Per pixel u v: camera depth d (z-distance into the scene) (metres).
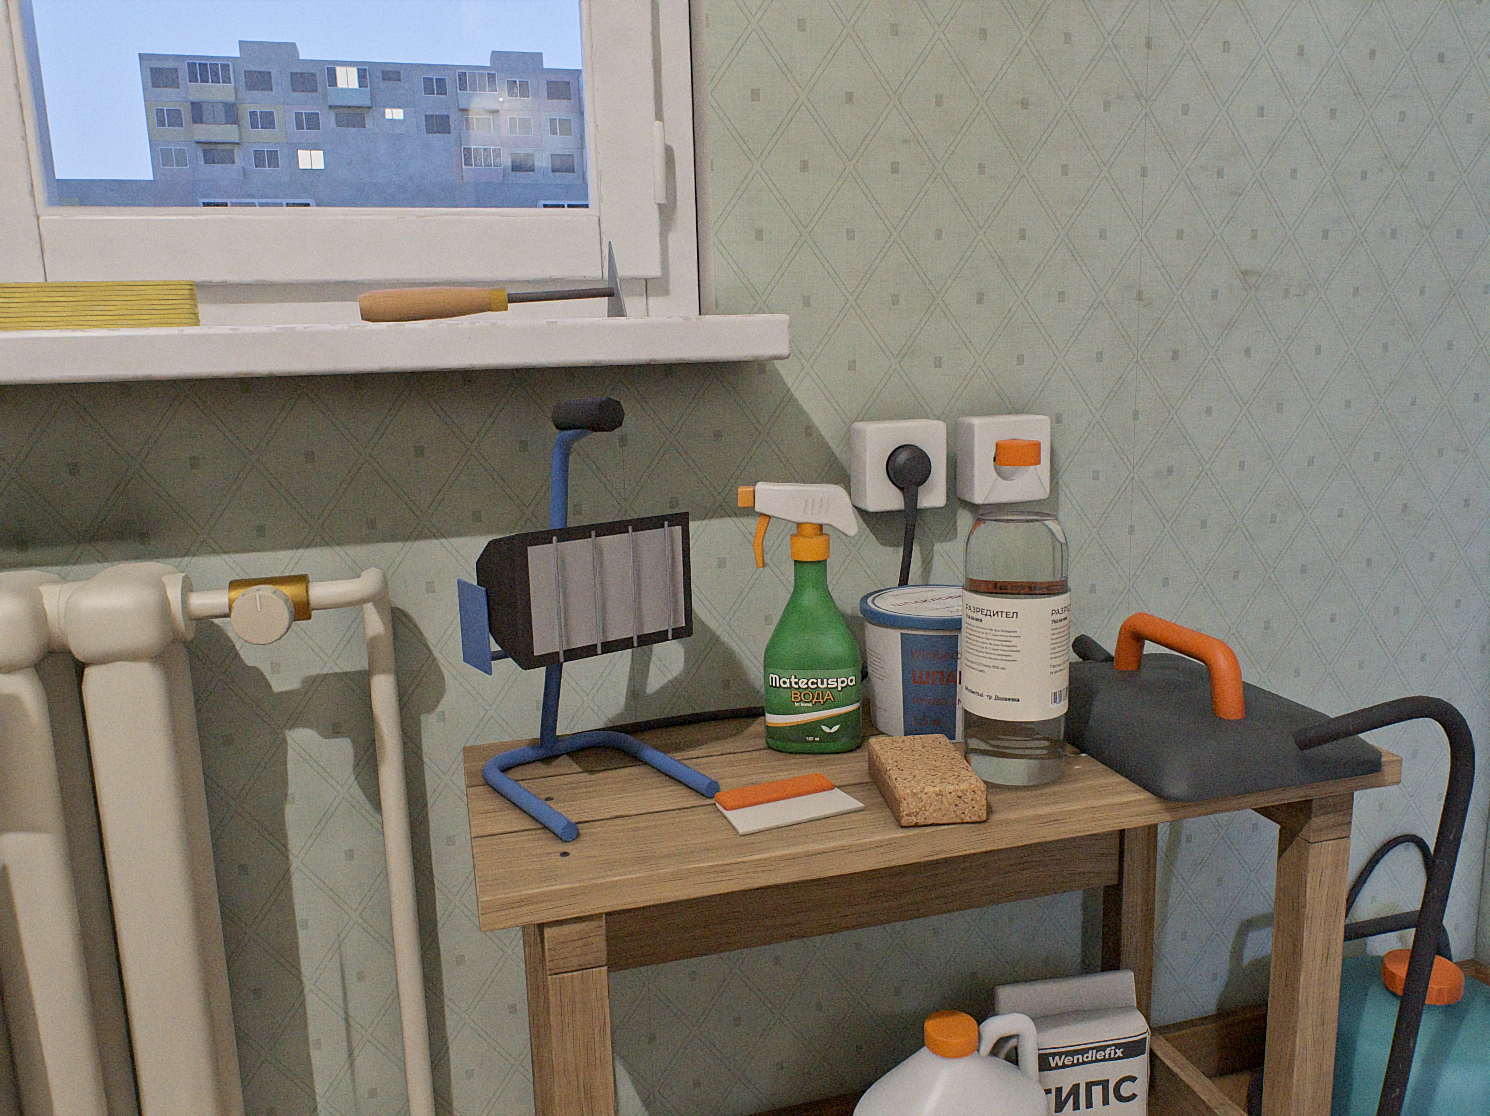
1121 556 1.182
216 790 0.973
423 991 1.016
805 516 0.915
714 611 1.069
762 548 0.929
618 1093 1.128
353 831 1.011
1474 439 1.284
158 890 0.827
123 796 0.810
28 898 0.803
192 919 0.848
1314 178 1.168
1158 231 1.129
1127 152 1.106
